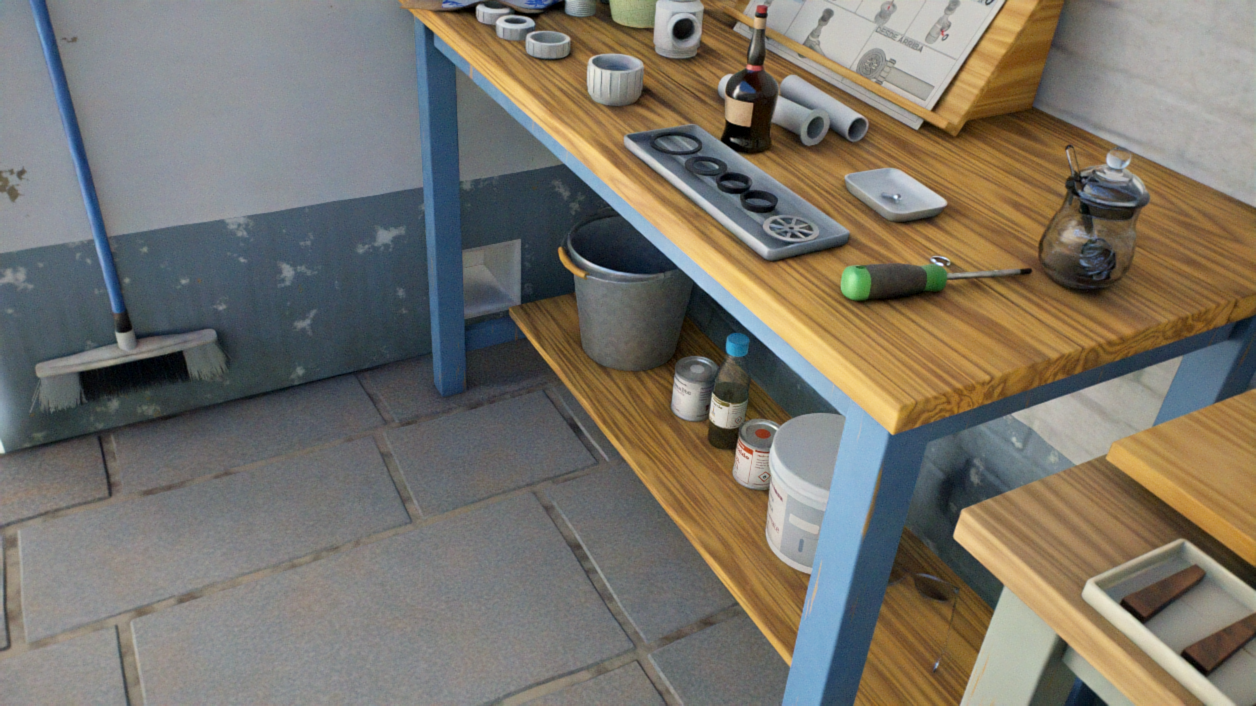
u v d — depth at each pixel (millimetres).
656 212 1121
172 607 1708
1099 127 1352
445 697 1595
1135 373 1382
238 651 1643
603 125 1284
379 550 1839
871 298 958
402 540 1862
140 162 1829
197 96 1817
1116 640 701
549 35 1503
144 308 1970
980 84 1292
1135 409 1404
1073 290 1011
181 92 1802
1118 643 699
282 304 2102
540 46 1456
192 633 1666
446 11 1623
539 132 1477
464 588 1776
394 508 1930
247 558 1806
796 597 1588
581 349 2107
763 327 1077
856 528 984
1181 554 767
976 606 1597
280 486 1959
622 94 1329
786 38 1538
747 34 1612
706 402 1915
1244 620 707
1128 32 1285
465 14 1617
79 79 1717
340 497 1944
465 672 1634
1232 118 1202
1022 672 830
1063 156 1289
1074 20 1345
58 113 1729
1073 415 1494
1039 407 1543
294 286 2094
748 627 1746
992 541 778
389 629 1696
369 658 1647
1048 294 1001
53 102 1717
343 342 2220
